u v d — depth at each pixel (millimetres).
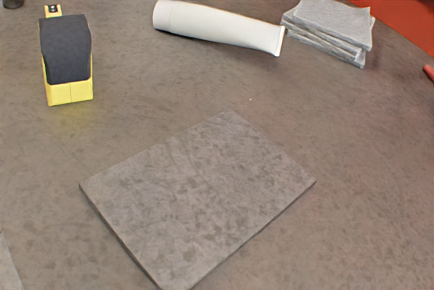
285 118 327
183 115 299
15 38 332
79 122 267
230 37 365
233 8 490
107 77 315
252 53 403
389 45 542
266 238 229
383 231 253
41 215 203
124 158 252
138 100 301
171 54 364
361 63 439
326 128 330
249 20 368
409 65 504
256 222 229
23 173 221
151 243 202
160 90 317
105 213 209
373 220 259
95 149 252
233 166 261
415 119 387
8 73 290
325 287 210
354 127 343
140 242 201
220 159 263
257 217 232
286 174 266
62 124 261
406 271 230
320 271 218
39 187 217
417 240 253
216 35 369
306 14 458
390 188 290
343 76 416
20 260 179
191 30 373
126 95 302
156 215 217
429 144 356
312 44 453
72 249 193
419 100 426
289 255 223
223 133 284
